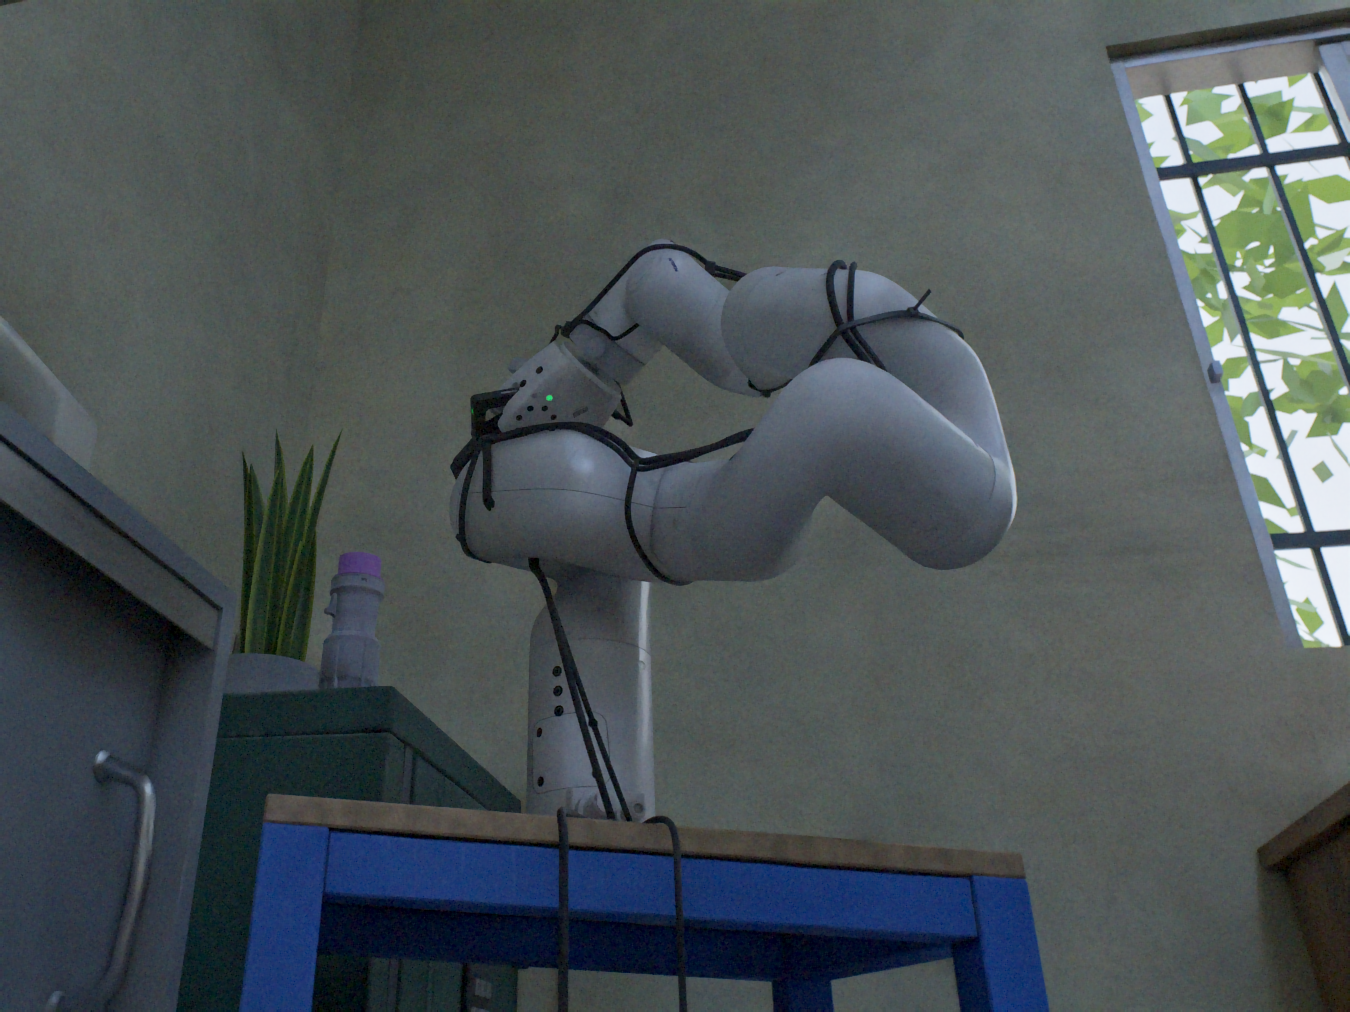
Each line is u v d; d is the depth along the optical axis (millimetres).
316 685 1557
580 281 2213
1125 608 1682
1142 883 1516
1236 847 1508
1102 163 2042
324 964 1041
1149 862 1525
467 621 1939
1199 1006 1439
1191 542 1702
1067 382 1867
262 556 1609
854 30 2334
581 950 975
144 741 834
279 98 2248
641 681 917
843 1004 1538
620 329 1149
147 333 1704
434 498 2068
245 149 2081
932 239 2058
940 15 2295
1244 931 1464
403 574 2012
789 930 738
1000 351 1923
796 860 739
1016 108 2144
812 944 959
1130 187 2005
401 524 2060
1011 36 2226
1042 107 2130
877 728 1692
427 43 2643
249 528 1664
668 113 2356
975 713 1667
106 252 1623
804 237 2129
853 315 811
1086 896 1525
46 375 858
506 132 2447
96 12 1661
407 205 2421
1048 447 1825
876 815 1637
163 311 1753
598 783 799
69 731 754
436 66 2599
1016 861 762
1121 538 1730
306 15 2426
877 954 857
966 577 1762
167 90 1834
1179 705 1604
